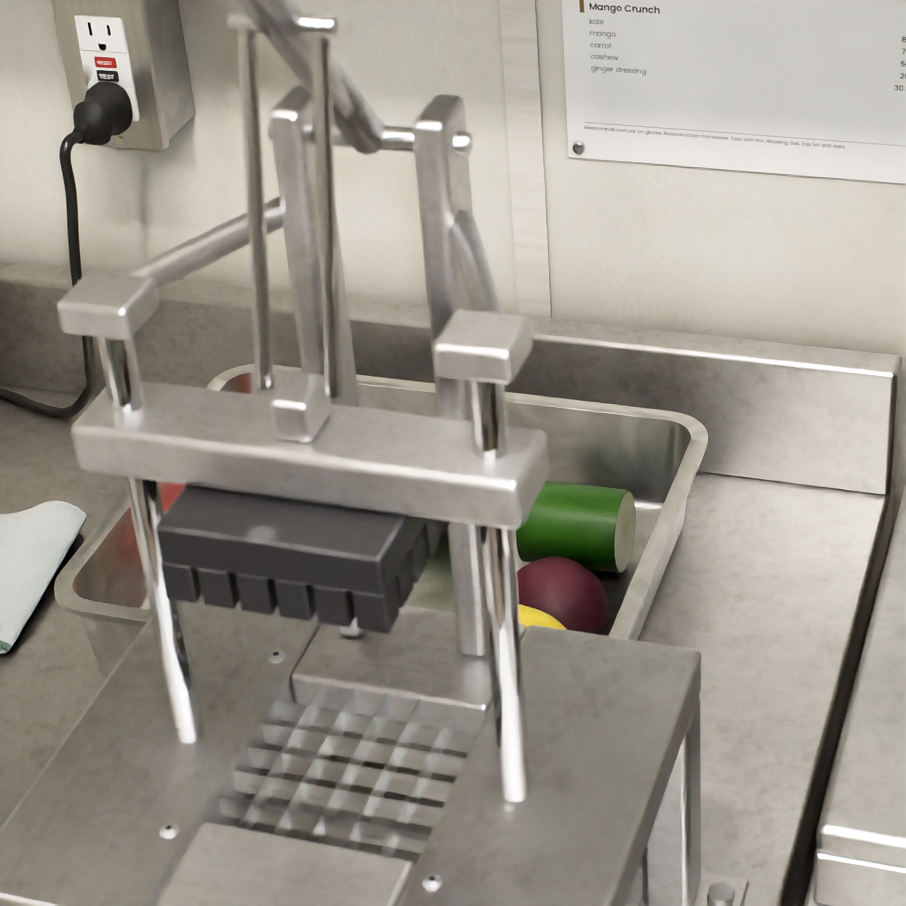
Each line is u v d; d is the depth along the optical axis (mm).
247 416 785
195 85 1293
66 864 832
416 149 784
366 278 1334
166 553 772
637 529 1247
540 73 1210
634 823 829
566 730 879
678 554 1226
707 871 1008
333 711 903
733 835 1027
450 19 1210
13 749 1121
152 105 1249
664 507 1156
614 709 888
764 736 1087
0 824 1072
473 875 811
